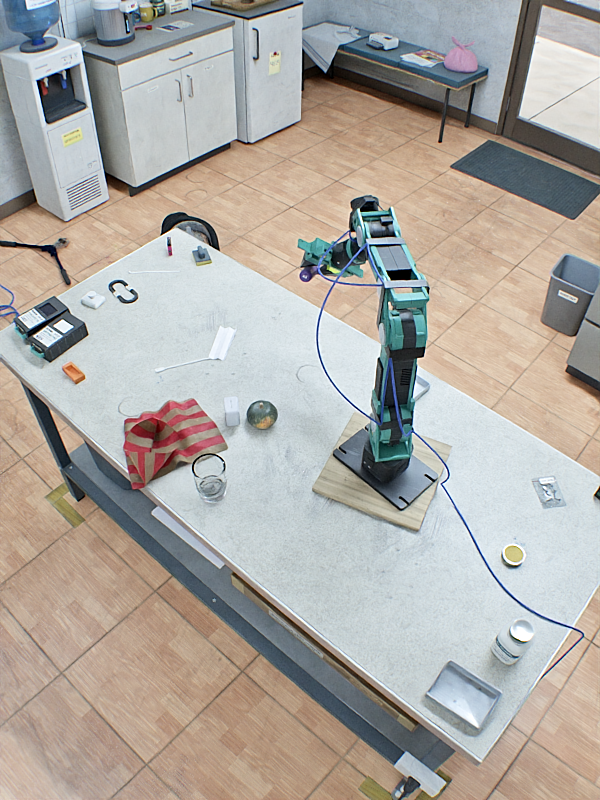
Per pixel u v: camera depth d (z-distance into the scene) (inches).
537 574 51.33
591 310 96.51
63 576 84.36
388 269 46.82
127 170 138.97
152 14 133.06
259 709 73.72
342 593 50.36
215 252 78.63
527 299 122.63
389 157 157.82
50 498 92.23
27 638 78.45
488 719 43.79
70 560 85.95
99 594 82.86
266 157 156.76
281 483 57.03
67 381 64.59
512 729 71.85
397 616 49.11
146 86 127.02
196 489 56.50
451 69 153.60
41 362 66.31
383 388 50.56
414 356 46.94
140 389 63.97
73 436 99.78
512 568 51.72
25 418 101.99
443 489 56.76
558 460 58.85
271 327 69.94
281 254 130.31
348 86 187.42
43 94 119.95
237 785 67.89
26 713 72.17
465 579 51.13
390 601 49.93
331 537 53.61
